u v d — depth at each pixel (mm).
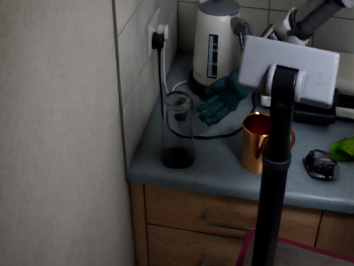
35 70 645
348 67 1278
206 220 1148
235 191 1097
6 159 589
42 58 663
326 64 678
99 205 976
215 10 1275
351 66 1283
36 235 694
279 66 711
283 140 727
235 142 1216
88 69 844
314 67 684
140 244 1286
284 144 731
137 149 1198
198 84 1387
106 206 1023
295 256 978
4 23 552
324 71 679
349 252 1141
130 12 1031
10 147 597
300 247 997
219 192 1108
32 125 653
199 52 1342
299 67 691
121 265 1186
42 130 686
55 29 694
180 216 1201
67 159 789
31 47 627
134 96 1131
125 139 1093
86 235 913
